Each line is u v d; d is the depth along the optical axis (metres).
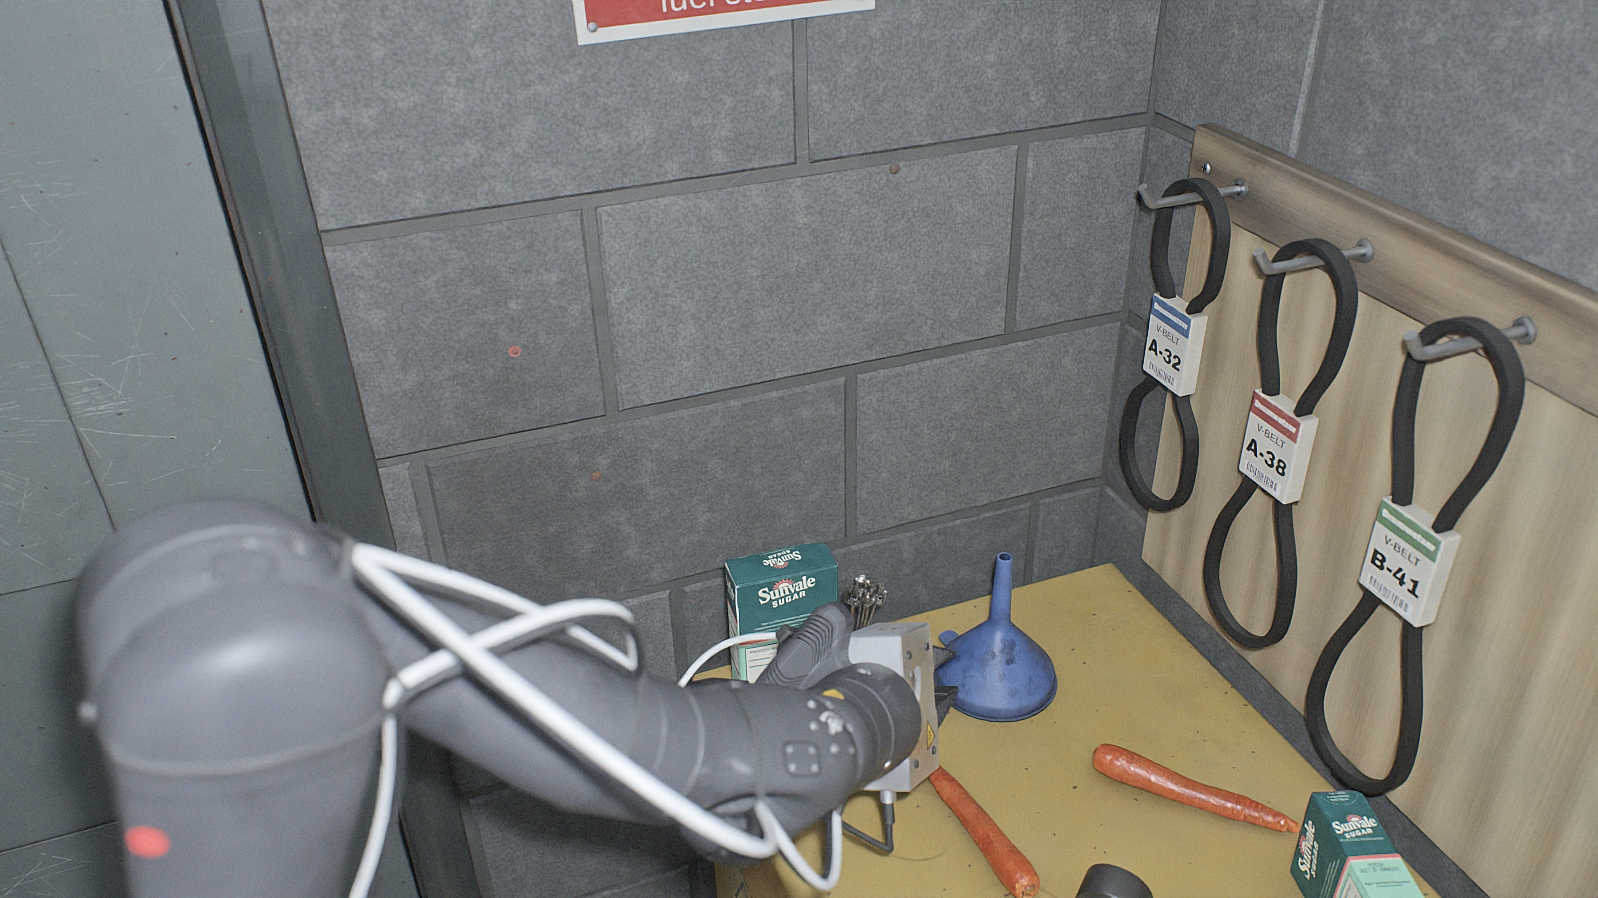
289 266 0.899
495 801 1.248
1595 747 0.803
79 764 1.057
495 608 0.501
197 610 0.400
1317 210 0.922
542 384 1.037
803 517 1.211
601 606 0.501
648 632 1.212
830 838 0.710
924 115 1.041
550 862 1.320
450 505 1.063
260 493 0.995
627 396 1.071
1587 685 0.799
